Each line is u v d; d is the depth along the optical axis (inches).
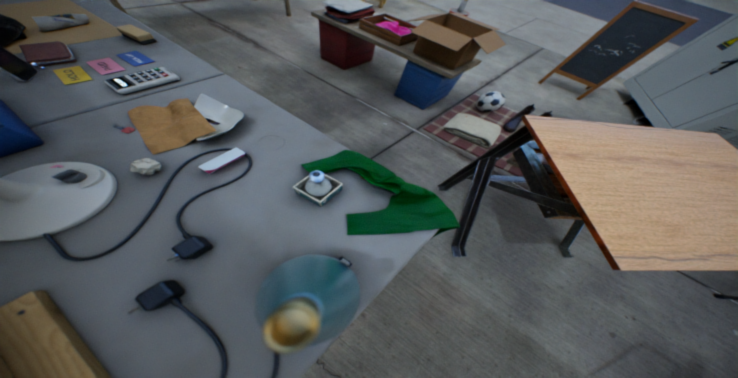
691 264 18.94
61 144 18.68
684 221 21.69
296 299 7.23
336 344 34.92
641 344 40.82
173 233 15.84
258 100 25.06
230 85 25.90
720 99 65.67
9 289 12.92
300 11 104.23
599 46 78.26
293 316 7.30
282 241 16.53
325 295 8.67
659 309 45.04
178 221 15.99
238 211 17.39
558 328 40.51
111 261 14.37
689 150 29.05
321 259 12.13
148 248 15.08
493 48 52.65
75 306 12.87
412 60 60.58
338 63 79.27
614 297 45.23
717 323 44.97
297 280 9.33
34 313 11.99
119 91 22.23
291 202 18.43
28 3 30.06
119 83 22.62
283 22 95.51
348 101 70.32
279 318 7.22
